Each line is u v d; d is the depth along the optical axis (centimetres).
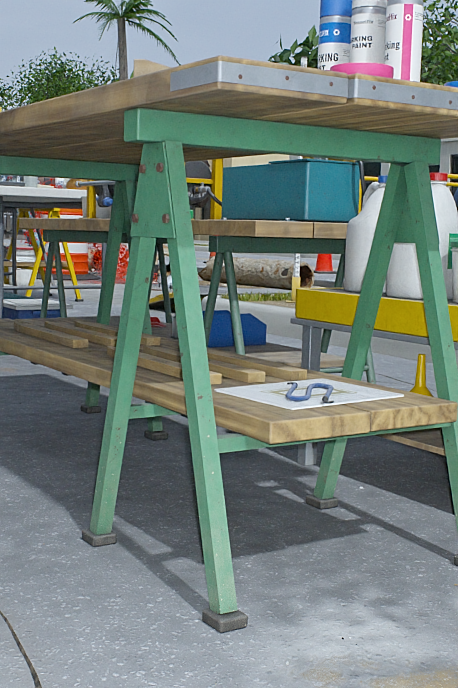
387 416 158.5
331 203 281.5
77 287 466.5
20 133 198.7
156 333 361.0
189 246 151.7
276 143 164.8
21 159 264.8
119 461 176.5
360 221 234.9
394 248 220.4
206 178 332.8
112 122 173.2
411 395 172.6
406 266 218.0
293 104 142.2
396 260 220.0
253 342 332.0
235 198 307.4
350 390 174.4
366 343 197.6
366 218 233.9
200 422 147.5
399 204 187.7
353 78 139.8
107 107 156.5
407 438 216.5
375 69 148.7
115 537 181.4
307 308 240.1
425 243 179.4
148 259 163.3
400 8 174.4
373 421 157.0
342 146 172.5
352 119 158.6
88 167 275.5
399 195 186.8
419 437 217.9
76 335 247.5
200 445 147.0
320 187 278.7
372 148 176.2
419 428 171.6
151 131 152.0
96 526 180.1
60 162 270.9
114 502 179.5
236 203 307.0
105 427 175.1
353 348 197.9
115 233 290.1
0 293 446.1
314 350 244.4
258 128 162.6
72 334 249.7
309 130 168.2
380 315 217.5
